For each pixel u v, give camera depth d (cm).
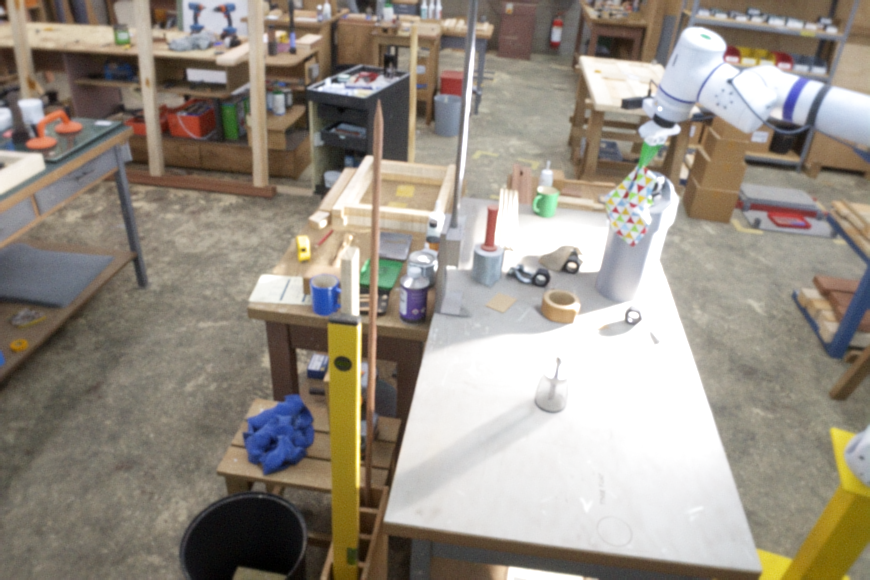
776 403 276.2
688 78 135.2
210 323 300.7
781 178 531.6
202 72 613.6
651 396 147.0
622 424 138.3
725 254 399.3
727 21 490.9
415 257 192.2
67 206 398.2
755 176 530.6
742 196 466.0
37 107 275.3
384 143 402.3
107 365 269.2
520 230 218.1
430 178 264.6
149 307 308.5
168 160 458.3
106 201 407.7
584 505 118.6
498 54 874.9
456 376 149.0
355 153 446.0
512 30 855.3
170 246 361.9
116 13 604.6
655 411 142.6
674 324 173.9
